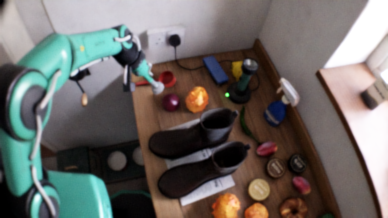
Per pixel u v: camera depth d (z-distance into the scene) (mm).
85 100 829
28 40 545
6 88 150
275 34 888
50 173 420
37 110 189
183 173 676
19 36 474
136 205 1202
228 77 972
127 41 461
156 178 716
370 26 513
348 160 603
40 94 200
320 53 655
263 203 712
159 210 660
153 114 839
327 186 694
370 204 499
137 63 534
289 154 819
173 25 807
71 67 281
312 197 735
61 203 388
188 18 805
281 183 756
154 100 874
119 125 1379
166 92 896
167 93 895
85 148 1303
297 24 730
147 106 853
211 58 966
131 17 710
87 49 323
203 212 676
